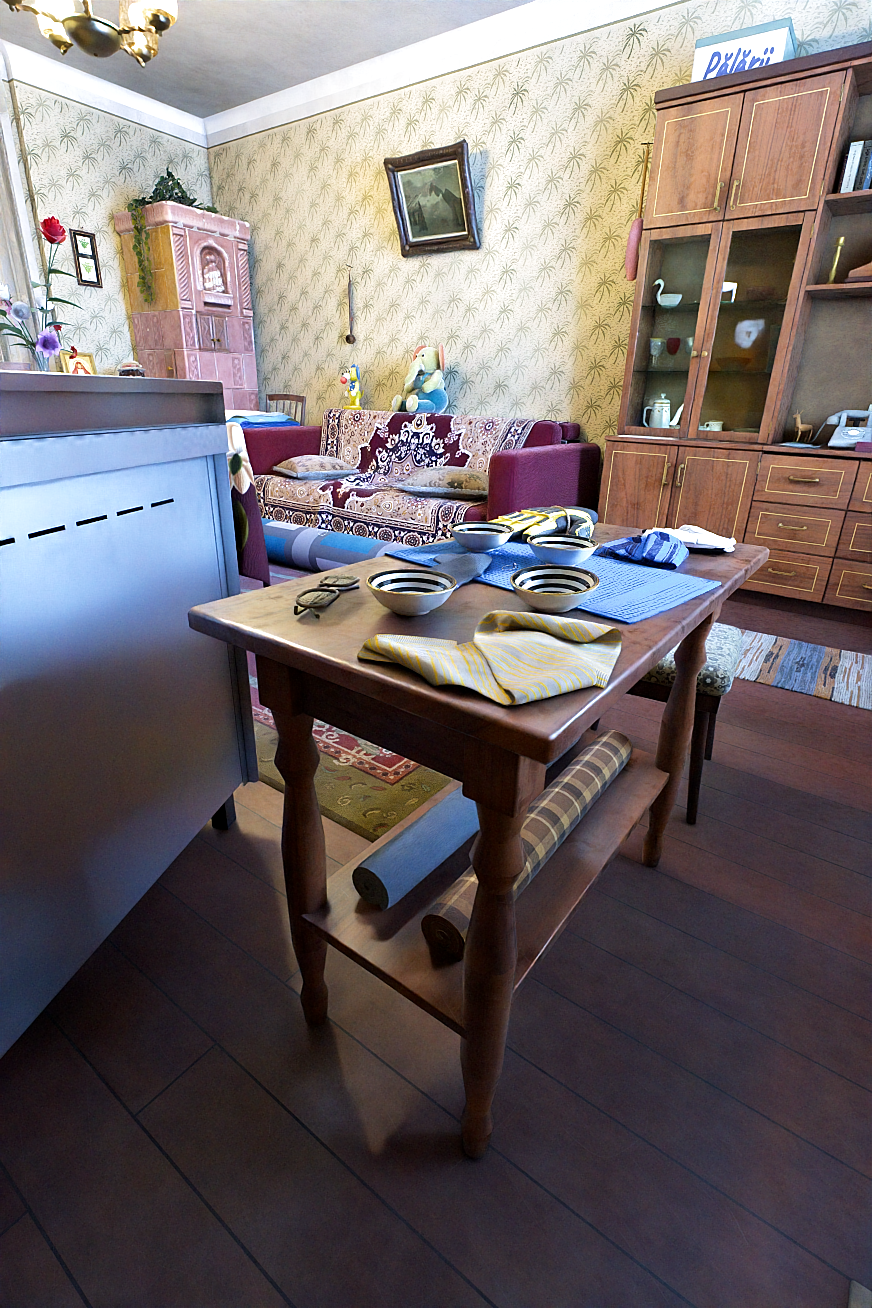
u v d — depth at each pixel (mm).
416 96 3672
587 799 1053
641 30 2943
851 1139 834
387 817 1434
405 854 887
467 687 528
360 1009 991
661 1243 725
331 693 699
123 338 4597
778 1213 755
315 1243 716
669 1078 903
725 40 2551
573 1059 926
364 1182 774
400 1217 742
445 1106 859
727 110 2601
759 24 2481
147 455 910
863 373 2822
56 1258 697
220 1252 706
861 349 2801
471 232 3641
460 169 3481
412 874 880
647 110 3023
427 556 938
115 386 833
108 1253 702
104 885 958
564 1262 707
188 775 1157
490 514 2981
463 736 599
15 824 782
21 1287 673
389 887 847
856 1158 813
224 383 4594
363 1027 963
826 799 1556
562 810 997
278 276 4697
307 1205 750
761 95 2523
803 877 1297
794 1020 994
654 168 2815
